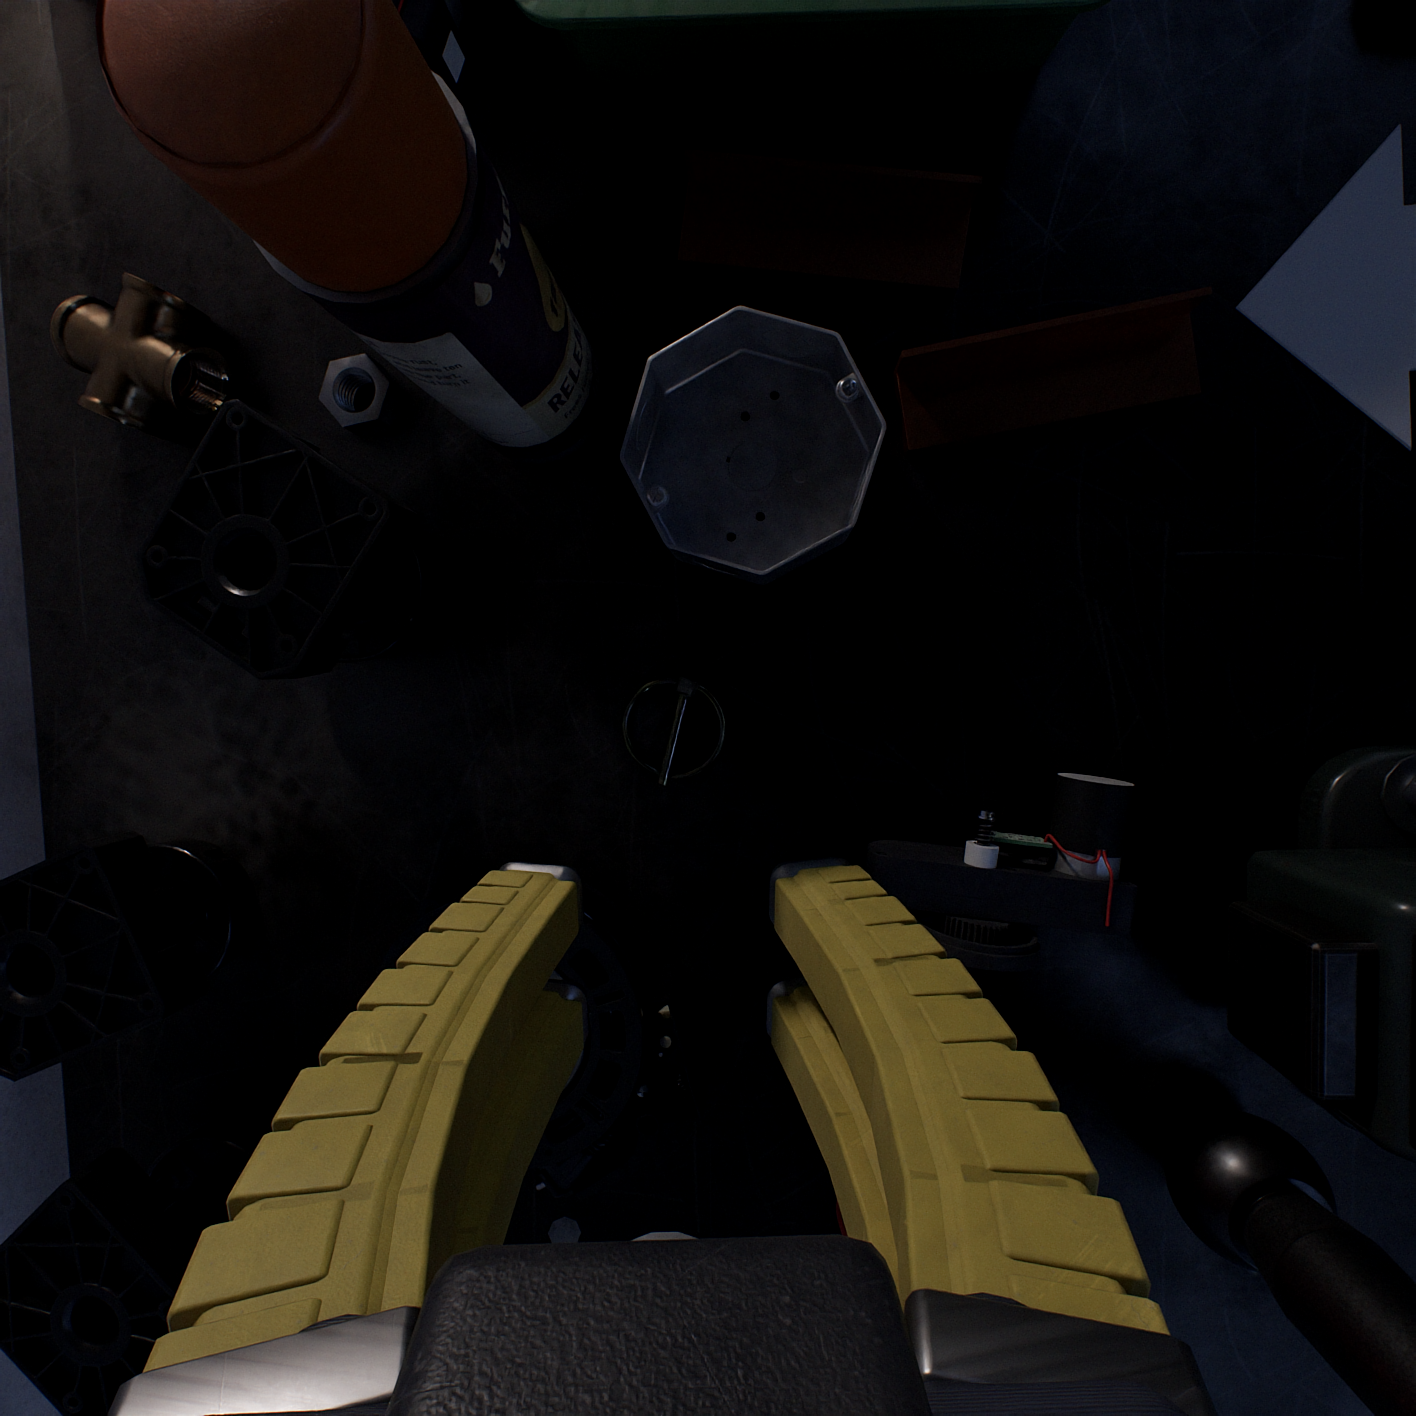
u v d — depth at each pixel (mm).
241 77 147
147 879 299
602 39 302
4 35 357
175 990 290
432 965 128
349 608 282
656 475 340
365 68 147
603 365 342
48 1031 293
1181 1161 311
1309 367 316
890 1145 95
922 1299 70
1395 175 309
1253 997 280
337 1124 93
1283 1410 341
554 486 346
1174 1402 62
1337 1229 261
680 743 348
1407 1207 332
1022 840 314
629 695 349
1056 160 321
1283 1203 280
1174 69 315
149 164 354
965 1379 63
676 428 338
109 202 357
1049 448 327
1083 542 328
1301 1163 293
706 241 326
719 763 347
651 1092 328
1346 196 311
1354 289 313
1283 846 328
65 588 369
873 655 338
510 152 340
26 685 422
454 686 356
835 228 321
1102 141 319
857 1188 120
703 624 344
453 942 134
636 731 349
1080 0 266
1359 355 314
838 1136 131
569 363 287
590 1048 306
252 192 154
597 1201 363
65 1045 290
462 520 351
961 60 309
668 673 347
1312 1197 288
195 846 357
